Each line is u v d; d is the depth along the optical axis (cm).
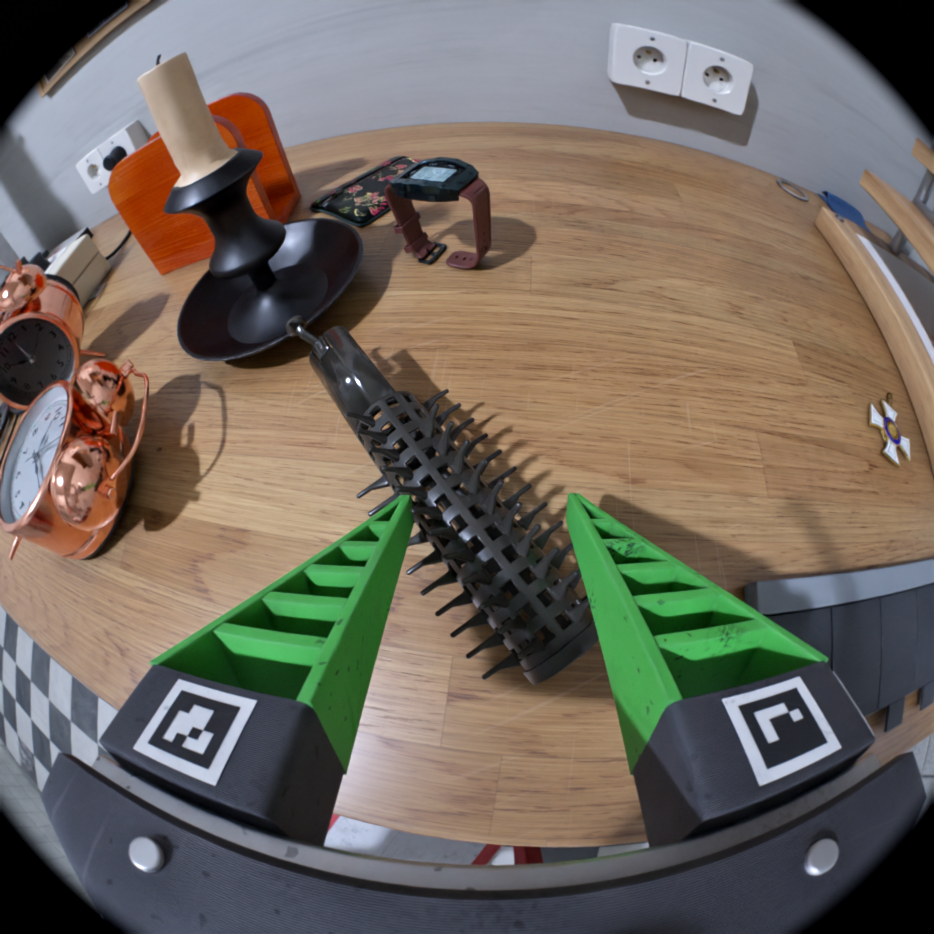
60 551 16.6
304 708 5.5
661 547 17.5
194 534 19.5
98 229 46.8
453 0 23.1
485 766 14.2
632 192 29.9
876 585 13.6
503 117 38.7
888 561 15.0
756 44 17.8
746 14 14.3
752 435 19.3
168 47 21.3
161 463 21.7
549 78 32.4
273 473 20.6
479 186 20.4
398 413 16.4
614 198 29.4
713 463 18.9
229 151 15.2
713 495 18.2
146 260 34.1
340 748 6.4
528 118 38.3
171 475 21.2
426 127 39.6
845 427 18.9
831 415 19.4
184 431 22.5
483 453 20.1
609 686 15.2
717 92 25.6
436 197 20.0
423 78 34.0
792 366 21.1
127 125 31.2
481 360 22.5
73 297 22.6
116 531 20.0
